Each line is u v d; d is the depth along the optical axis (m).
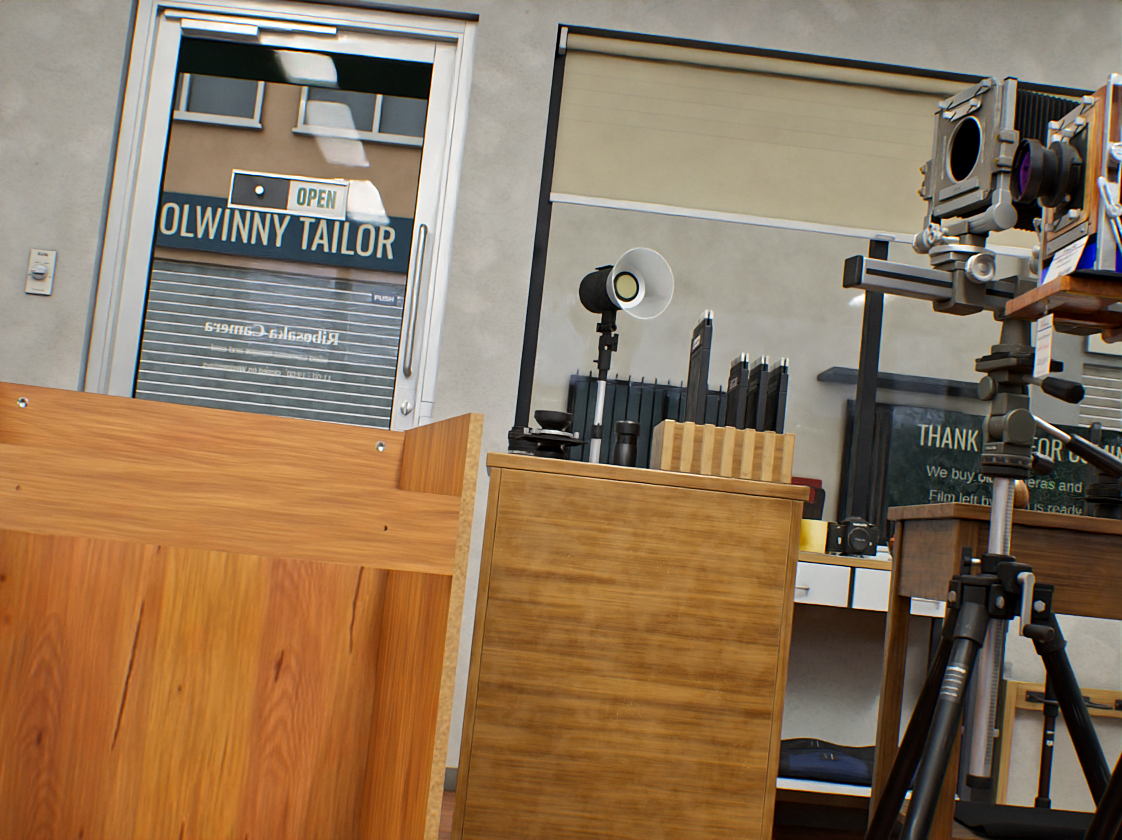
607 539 2.122
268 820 2.066
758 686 2.115
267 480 1.628
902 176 4.108
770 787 2.104
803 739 3.802
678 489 2.133
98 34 3.986
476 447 1.694
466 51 4.088
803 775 3.566
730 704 2.111
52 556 2.007
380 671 2.085
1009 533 1.899
